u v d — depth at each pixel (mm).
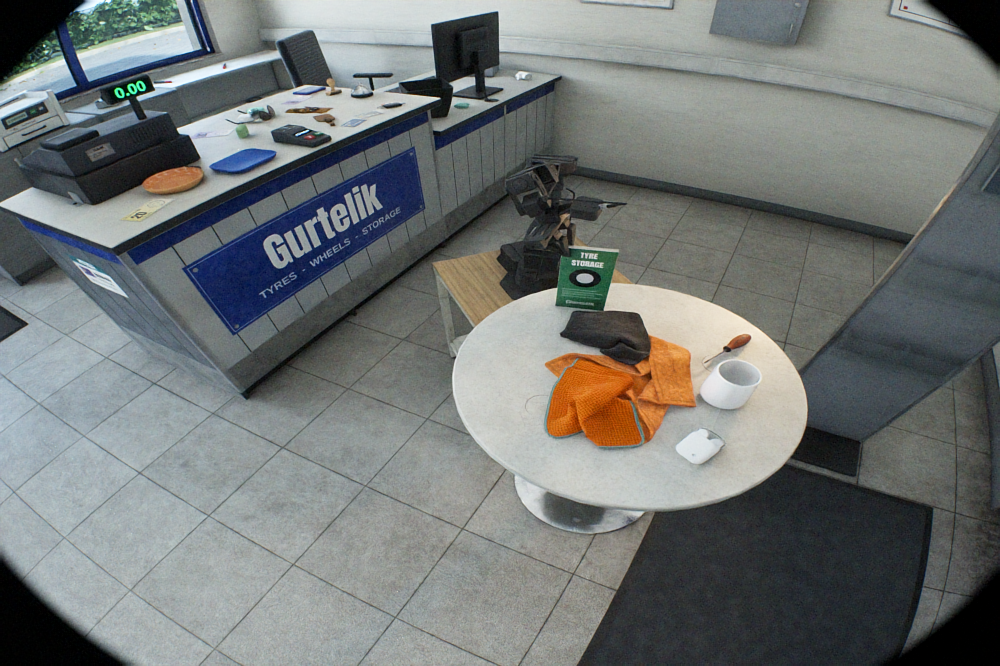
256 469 1532
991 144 765
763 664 1065
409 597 1232
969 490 1416
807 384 1471
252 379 1706
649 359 951
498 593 1242
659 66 2366
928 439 1583
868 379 1346
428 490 1482
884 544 1299
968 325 1071
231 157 1382
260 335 1652
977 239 914
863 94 2051
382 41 2887
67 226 1122
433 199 2200
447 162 2162
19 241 2195
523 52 2599
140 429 1642
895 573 1225
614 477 786
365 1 2742
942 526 1329
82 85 2460
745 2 1922
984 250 923
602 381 909
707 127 2563
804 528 1356
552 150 3099
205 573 1261
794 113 2305
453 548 1341
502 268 1454
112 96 1128
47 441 1586
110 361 1899
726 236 2593
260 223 1447
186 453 1572
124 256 1122
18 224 2156
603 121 2795
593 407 840
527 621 1184
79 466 1514
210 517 1397
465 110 2165
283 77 3441
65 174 1161
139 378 1829
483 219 2737
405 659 1106
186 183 1224
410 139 1870
